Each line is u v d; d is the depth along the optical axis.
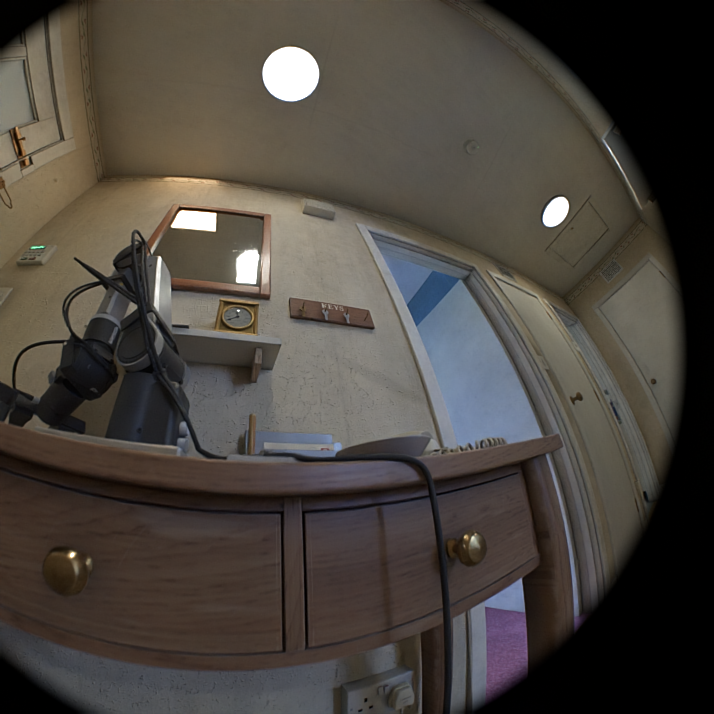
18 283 0.604
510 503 0.198
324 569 0.151
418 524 0.179
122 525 0.142
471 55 0.577
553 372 0.912
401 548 0.165
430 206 1.388
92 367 0.307
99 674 0.180
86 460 0.132
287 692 0.223
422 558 0.161
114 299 0.389
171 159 1.170
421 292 1.994
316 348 0.677
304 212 1.171
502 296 1.239
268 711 0.195
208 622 0.116
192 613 0.118
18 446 0.121
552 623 0.103
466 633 0.291
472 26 0.447
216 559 0.144
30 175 0.629
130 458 0.140
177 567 0.135
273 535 0.161
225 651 0.105
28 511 0.125
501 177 1.108
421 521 0.181
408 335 0.771
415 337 0.771
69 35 0.406
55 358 0.504
